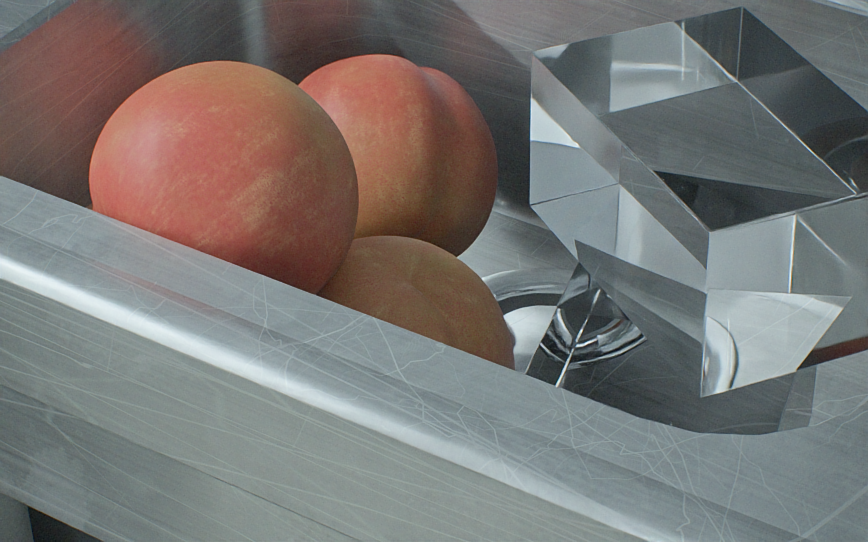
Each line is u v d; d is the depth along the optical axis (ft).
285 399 1.924
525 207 2.791
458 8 2.710
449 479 1.859
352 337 1.966
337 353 1.949
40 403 2.159
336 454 1.926
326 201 2.161
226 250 2.114
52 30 2.456
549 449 1.834
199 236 2.111
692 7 2.521
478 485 1.842
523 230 2.768
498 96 2.739
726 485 1.798
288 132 2.139
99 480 2.175
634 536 1.769
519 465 1.819
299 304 2.006
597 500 1.785
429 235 2.564
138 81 2.606
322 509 1.982
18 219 2.126
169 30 2.632
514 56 2.696
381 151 2.506
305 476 1.969
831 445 1.833
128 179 2.123
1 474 2.275
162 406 2.033
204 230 2.109
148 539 2.184
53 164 2.513
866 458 1.818
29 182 2.485
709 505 1.778
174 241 2.120
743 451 1.831
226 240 2.111
